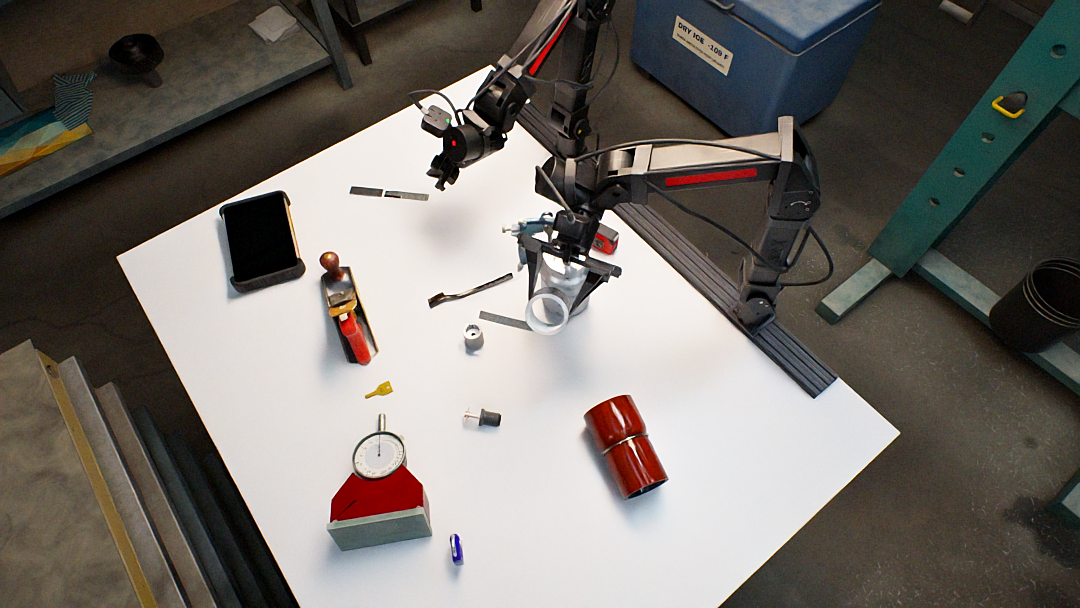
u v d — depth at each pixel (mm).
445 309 1268
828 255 979
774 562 1873
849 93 2871
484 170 1454
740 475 1091
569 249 968
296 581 1016
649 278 1298
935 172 1955
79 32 2757
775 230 964
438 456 1116
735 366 1195
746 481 1086
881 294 2333
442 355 1216
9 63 2671
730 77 2477
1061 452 2026
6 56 2648
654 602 992
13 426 1088
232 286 1303
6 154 2506
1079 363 2051
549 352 1216
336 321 1245
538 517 1060
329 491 1088
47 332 2305
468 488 1087
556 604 993
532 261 985
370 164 1468
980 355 2202
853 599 1819
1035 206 2528
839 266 2398
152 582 1014
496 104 1104
